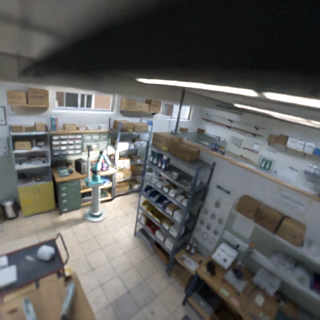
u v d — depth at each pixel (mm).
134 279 2392
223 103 4182
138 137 4693
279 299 1591
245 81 145
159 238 2679
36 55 1290
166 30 76
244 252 1943
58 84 1717
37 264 1584
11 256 1588
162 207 2493
